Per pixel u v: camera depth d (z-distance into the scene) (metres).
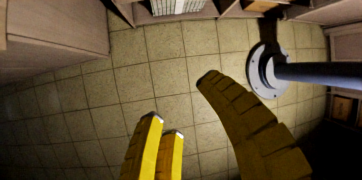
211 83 0.093
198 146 1.269
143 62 1.084
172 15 0.959
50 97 1.009
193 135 1.243
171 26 1.065
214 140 1.280
